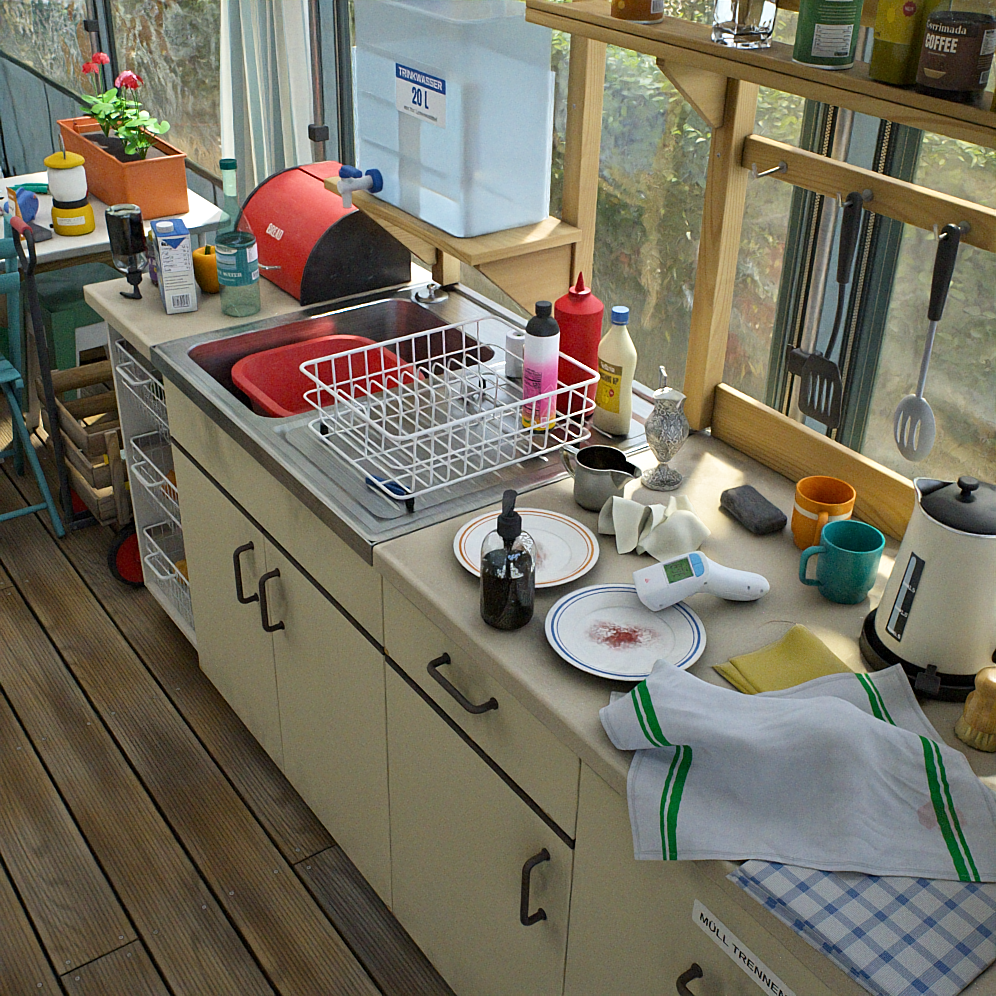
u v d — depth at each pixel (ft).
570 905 5.178
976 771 4.452
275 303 8.089
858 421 6.098
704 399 6.475
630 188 17.778
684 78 5.533
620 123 18.359
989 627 4.671
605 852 4.783
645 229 17.531
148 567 9.521
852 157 5.667
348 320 8.062
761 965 4.132
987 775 4.435
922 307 15.151
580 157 6.722
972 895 3.941
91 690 9.051
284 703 7.455
